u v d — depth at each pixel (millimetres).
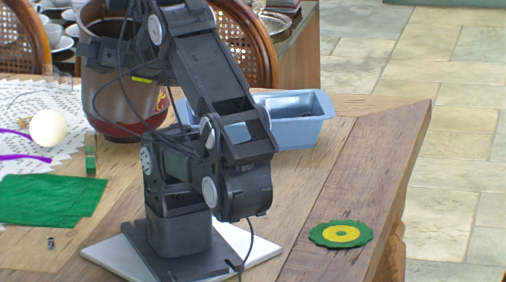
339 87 4882
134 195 2186
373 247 1983
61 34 3772
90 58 1959
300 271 1920
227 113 1734
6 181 2233
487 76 4939
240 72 1737
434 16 5653
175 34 1752
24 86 2696
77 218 2108
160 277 1877
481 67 5033
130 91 2060
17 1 2849
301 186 2197
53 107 2572
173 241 1922
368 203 2126
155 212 1924
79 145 2387
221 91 1711
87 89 2087
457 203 3929
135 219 2101
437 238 3721
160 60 1791
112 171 2280
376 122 2448
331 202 2134
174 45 1752
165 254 1929
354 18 5665
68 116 2524
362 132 2405
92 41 1958
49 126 2380
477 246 3668
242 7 2714
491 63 5073
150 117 2358
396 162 2274
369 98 2566
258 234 2038
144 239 1990
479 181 4069
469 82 4886
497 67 5027
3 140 2429
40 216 2113
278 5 4056
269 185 1704
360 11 5757
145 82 2061
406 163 2271
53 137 2385
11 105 2590
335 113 2498
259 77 2747
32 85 2698
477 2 5747
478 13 5671
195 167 1770
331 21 5636
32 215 2117
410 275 3526
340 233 2024
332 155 2314
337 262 1942
